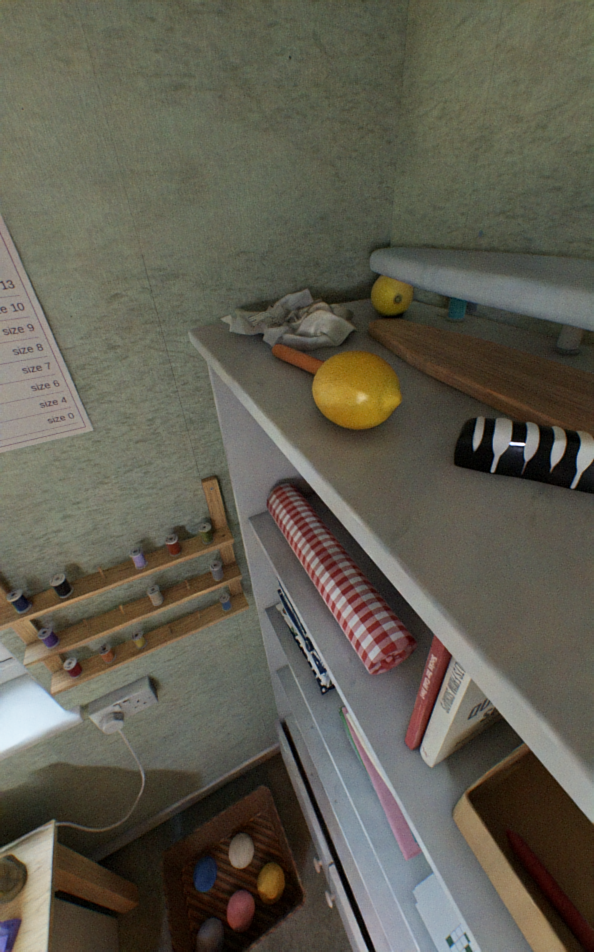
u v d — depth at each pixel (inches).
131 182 18.76
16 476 23.29
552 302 9.11
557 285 9.08
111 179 18.36
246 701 50.43
